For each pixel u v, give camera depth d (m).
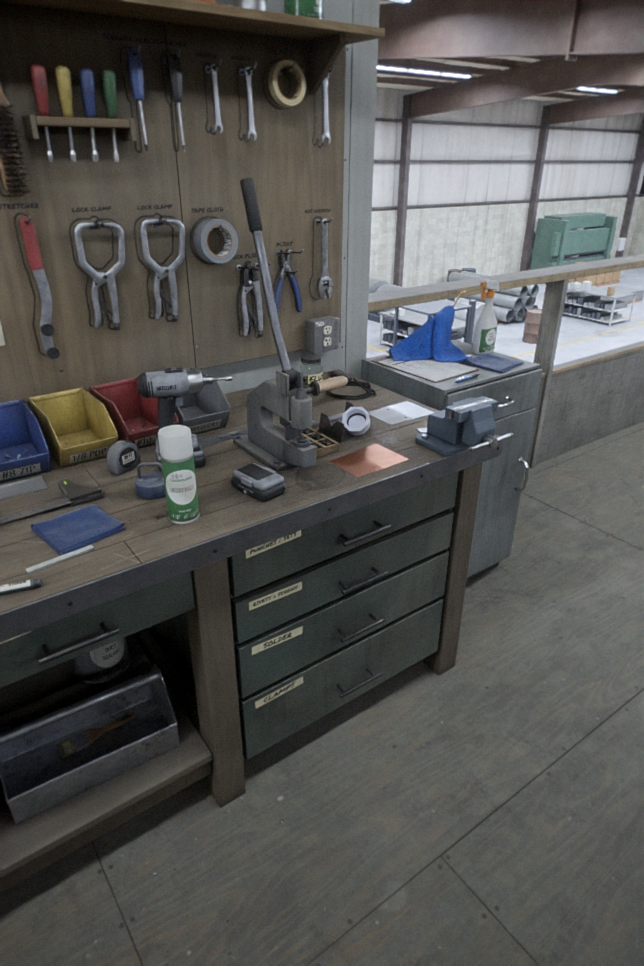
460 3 9.903
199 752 1.604
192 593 1.355
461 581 1.979
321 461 1.585
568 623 2.371
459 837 1.624
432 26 10.434
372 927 1.434
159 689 1.658
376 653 1.863
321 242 1.971
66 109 1.423
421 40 10.685
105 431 1.626
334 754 1.846
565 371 3.394
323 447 1.603
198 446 1.523
